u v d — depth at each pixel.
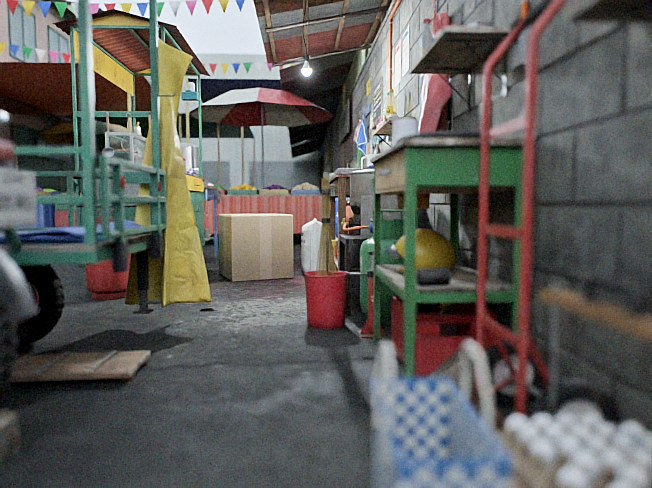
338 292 2.492
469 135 1.577
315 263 4.250
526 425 0.964
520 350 1.197
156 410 1.514
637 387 1.121
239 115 8.947
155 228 2.164
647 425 1.081
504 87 1.808
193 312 2.887
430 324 1.778
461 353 1.720
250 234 4.047
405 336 1.599
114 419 1.452
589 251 1.293
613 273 1.195
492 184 1.583
